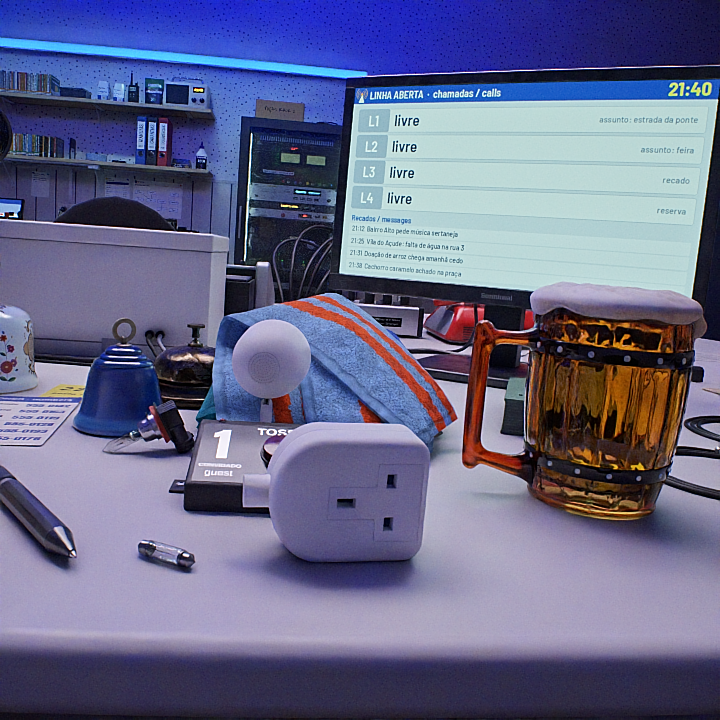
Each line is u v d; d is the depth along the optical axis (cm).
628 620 29.7
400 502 33.1
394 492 33.0
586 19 412.5
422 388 54.7
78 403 60.7
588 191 84.3
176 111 382.1
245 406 51.5
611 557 36.3
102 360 52.1
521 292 88.5
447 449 55.2
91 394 51.7
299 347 48.1
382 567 33.2
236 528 36.4
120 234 82.4
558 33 412.2
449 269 92.5
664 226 80.9
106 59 389.6
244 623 27.2
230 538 35.1
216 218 409.8
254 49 396.1
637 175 81.8
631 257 82.8
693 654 27.9
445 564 34.0
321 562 33.2
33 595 27.9
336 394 52.3
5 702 25.0
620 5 413.1
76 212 202.4
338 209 98.6
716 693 27.9
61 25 384.2
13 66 385.1
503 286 89.6
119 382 51.4
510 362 94.4
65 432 51.5
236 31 394.2
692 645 28.2
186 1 388.8
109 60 389.8
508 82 87.3
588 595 31.8
